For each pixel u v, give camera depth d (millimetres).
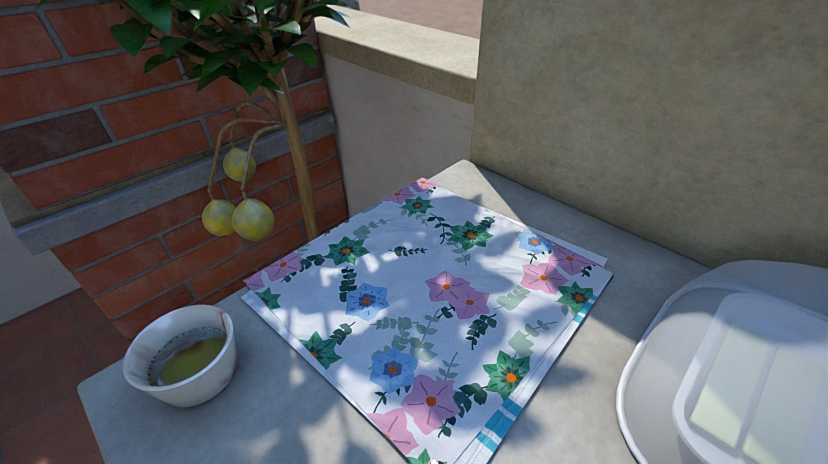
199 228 842
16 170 600
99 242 720
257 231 567
